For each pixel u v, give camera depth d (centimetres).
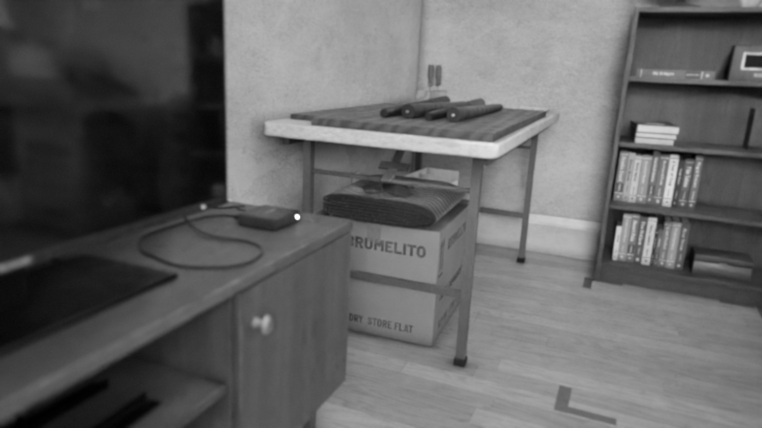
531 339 215.4
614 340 218.4
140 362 116.3
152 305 91.5
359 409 166.8
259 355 113.7
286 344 123.1
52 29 82.7
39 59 81.5
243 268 109.1
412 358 197.0
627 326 231.1
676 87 276.2
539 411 170.6
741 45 245.9
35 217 84.1
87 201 91.8
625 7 281.2
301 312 127.3
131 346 82.0
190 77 109.1
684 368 200.6
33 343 78.4
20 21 78.4
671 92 277.4
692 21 268.7
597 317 237.9
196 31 109.0
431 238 196.9
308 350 133.0
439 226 201.9
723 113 271.4
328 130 176.8
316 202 234.2
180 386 108.6
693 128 277.0
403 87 306.6
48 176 85.1
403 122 178.7
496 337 215.5
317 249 131.3
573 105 298.4
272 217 133.2
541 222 314.7
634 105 284.2
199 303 94.4
